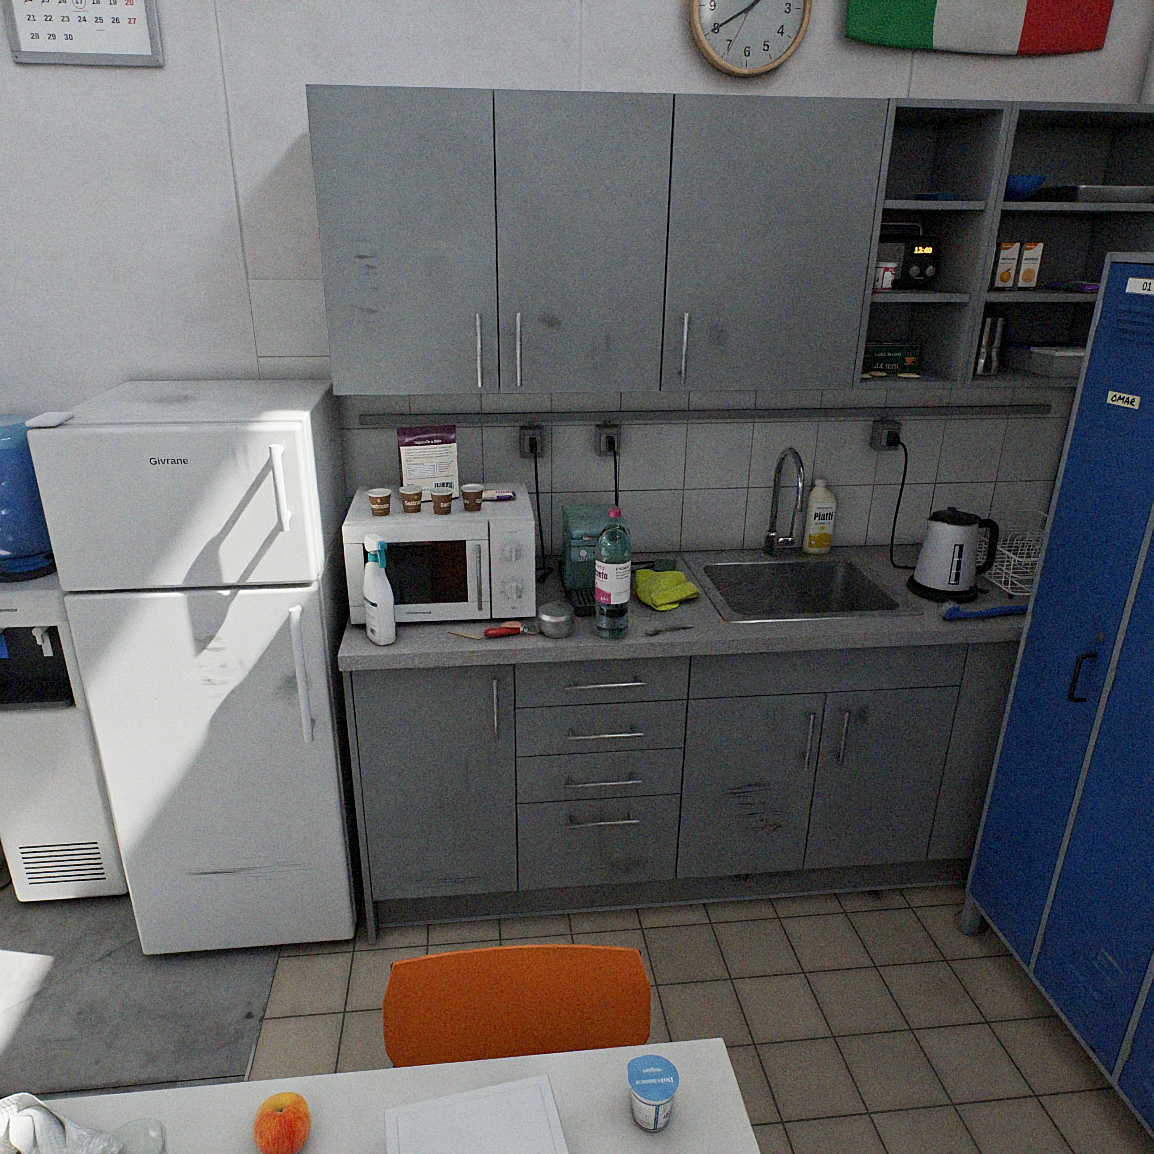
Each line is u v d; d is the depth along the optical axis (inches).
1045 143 92.41
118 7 79.89
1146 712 69.16
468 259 79.23
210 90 83.31
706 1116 45.74
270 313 91.24
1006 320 93.25
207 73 82.77
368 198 76.47
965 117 85.57
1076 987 78.44
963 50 88.66
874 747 92.36
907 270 90.39
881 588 95.96
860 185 80.65
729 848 95.21
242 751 83.27
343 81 84.26
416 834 89.95
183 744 82.29
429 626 85.95
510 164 76.73
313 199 87.74
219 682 80.36
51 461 71.45
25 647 92.52
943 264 90.58
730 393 99.88
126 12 80.10
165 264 88.42
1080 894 77.54
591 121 76.19
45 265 87.25
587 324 82.53
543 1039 54.95
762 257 82.05
